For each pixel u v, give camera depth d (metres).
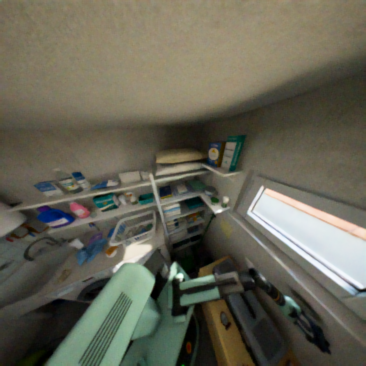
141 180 1.044
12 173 0.815
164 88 0.217
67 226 0.946
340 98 0.286
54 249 1.214
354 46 0.166
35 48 0.124
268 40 0.131
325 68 0.214
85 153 0.879
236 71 0.182
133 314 0.243
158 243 1.114
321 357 0.468
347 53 0.179
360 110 0.266
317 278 0.422
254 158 0.534
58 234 1.229
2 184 0.834
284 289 0.540
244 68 0.177
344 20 0.123
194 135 1.105
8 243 1.059
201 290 0.506
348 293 0.361
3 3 0.089
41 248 1.244
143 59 0.139
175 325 0.549
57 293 0.917
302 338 0.520
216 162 0.682
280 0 0.095
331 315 0.375
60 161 0.858
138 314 0.247
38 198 0.844
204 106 0.368
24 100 0.257
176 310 0.492
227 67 0.169
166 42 0.118
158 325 0.552
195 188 1.058
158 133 0.974
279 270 0.540
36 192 0.928
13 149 0.748
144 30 0.106
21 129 0.690
